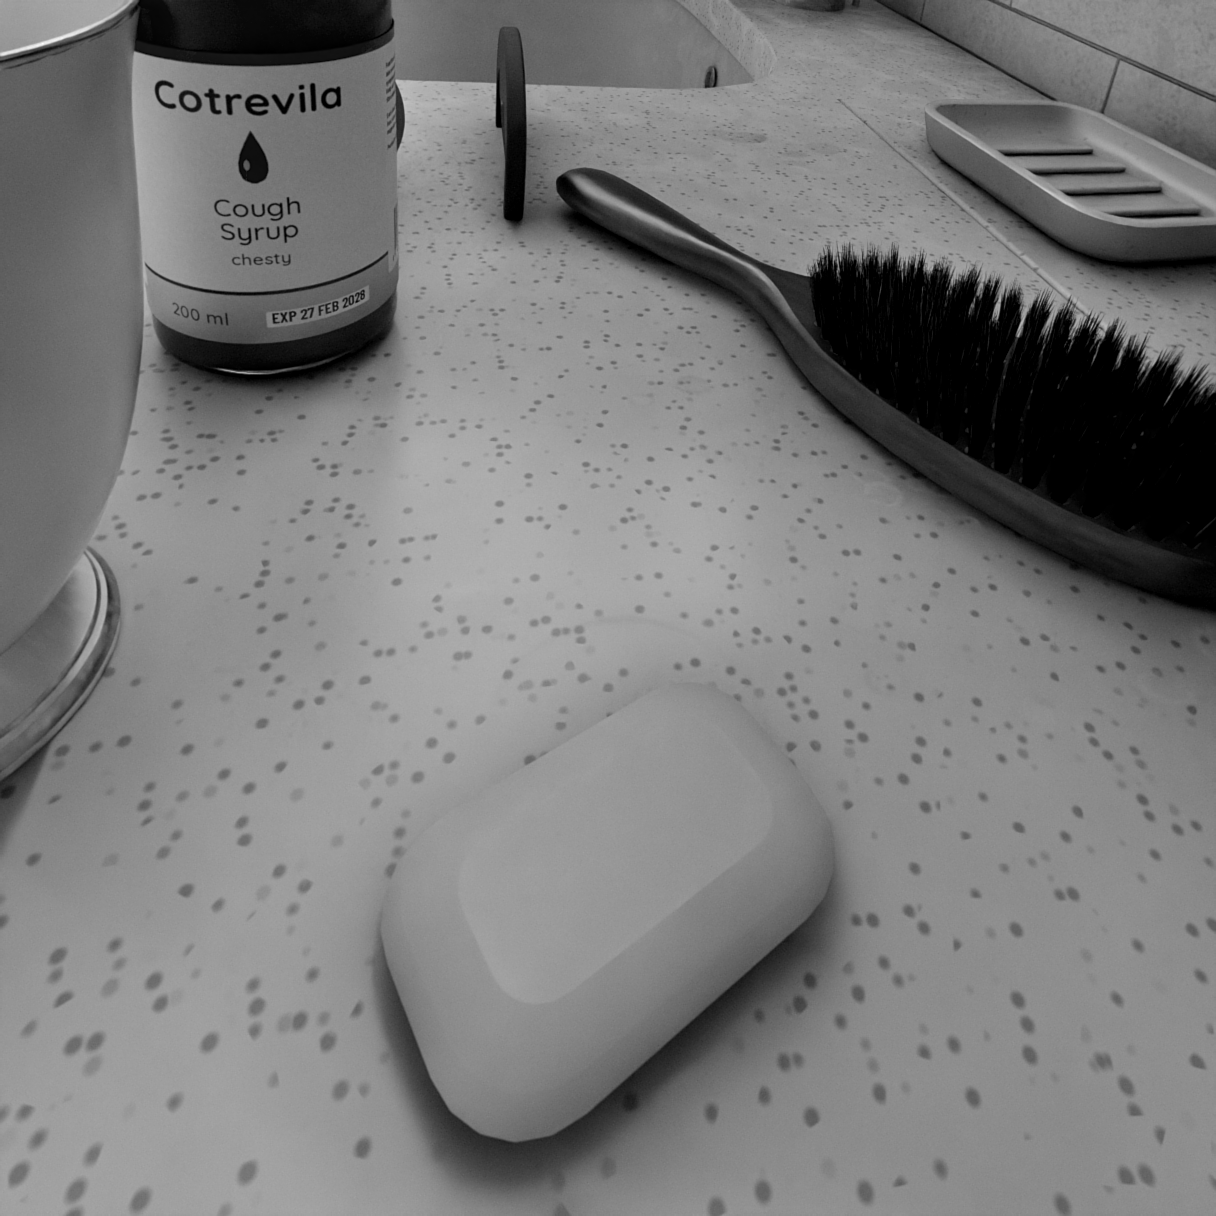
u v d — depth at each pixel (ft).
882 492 0.637
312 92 0.592
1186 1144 0.335
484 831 0.372
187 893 0.371
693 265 0.864
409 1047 0.335
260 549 0.532
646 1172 0.312
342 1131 0.312
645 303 0.832
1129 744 0.481
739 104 1.398
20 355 0.323
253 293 0.628
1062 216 1.016
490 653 0.487
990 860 0.419
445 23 2.655
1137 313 0.923
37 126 0.305
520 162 0.913
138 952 0.351
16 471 0.337
